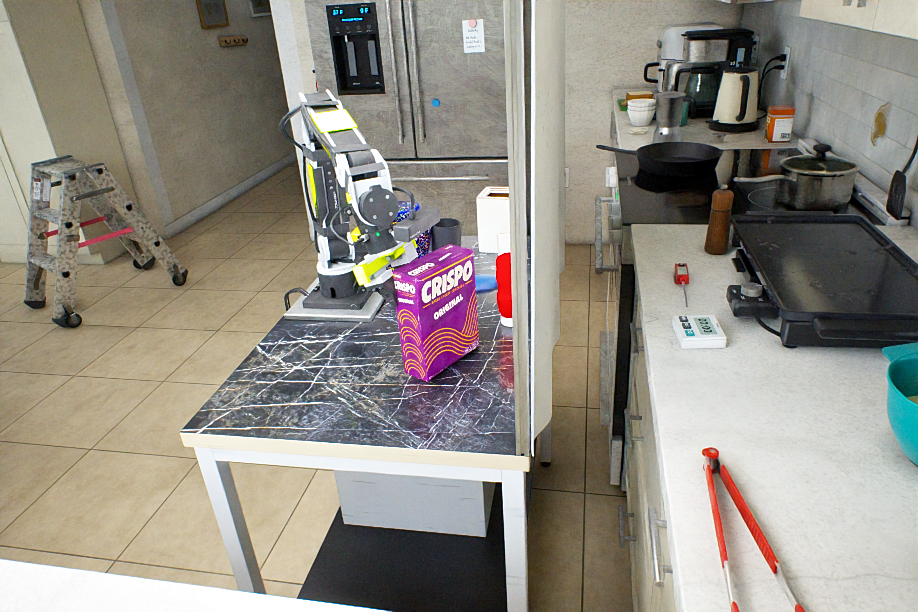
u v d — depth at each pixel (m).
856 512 0.712
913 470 0.764
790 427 0.849
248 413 1.128
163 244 3.620
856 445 0.810
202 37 4.823
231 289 3.631
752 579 0.642
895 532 0.684
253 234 4.463
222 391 1.197
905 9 0.864
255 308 3.386
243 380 1.227
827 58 2.016
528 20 3.411
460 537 1.595
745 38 2.483
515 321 0.876
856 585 0.629
